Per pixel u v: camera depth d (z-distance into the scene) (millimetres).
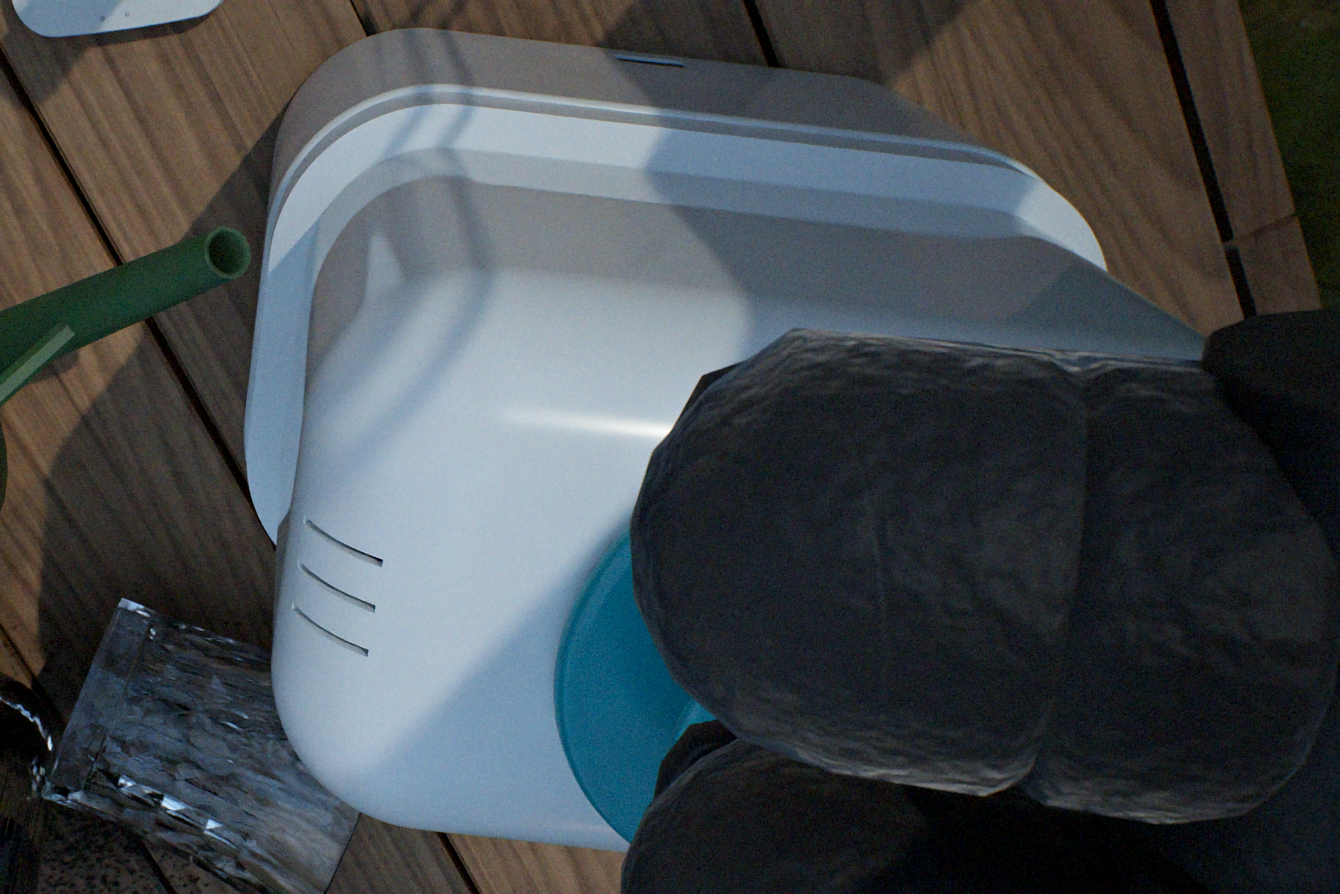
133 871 613
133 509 553
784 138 389
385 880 611
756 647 51
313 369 306
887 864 62
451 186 348
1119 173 496
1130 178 496
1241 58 689
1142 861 60
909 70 486
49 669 580
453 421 277
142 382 535
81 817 605
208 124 500
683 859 65
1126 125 490
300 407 322
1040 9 477
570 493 279
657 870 66
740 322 285
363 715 302
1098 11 477
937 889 61
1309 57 1248
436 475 280
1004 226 367
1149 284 509
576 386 277
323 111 423
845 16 480
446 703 297
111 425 541
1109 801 50
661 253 313
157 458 545
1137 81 484
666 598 54
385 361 284
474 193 342
